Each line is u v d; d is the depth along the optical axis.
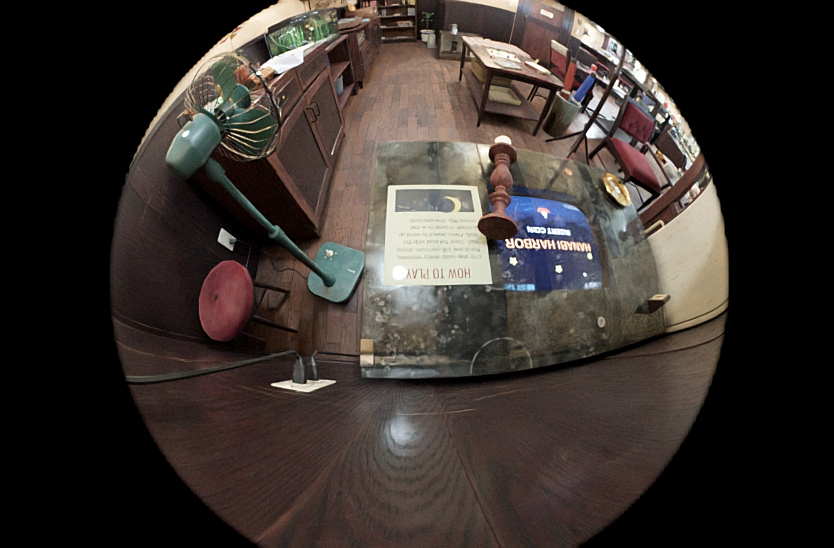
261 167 0.592
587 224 0.501
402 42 2.374
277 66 0.441
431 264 0.416
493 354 0.368
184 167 0.188
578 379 0.250
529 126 1.491
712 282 0.166
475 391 0.295
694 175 0.312
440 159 0.500
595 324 0.380
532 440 0.107
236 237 0.889
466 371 0.360
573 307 0.392
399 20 1.979
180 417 0.064
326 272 1.030
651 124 0.715
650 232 0.817
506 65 0.899
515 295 0.400
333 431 0.137
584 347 0.366
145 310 0.317
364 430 0.141
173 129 0.286
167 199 0.399
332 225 1.159
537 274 0.452
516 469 0.077
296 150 0.758
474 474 0.080
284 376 0.360
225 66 0.113
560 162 0.519
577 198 0.495
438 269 0.414
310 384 0.302
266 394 0.206
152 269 0.364
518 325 0.383
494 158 0.466
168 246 0.446
